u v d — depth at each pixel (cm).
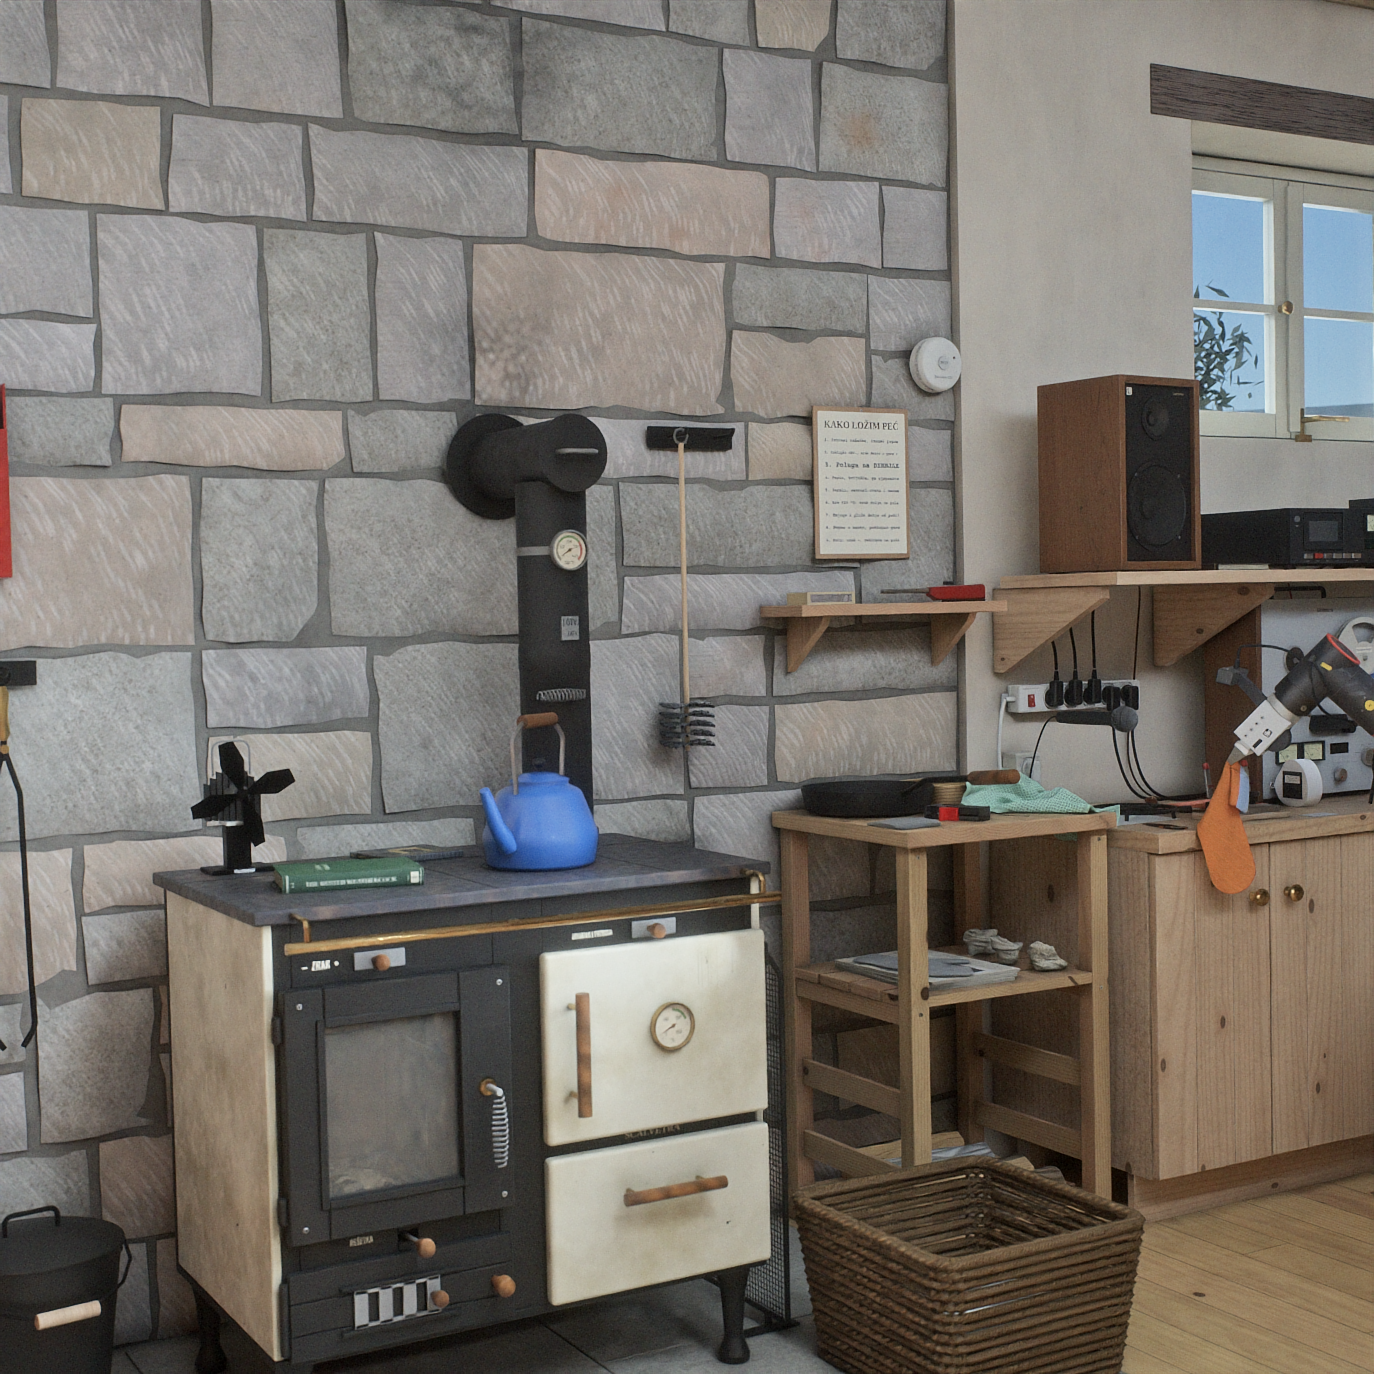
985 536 404.8
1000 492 406.5
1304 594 451.6
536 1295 288.1
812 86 384.1
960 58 398.7
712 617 373.8
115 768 317.7
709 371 371.8
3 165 308.4
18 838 311.8
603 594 362.1
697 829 374.3
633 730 365.1
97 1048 317.8
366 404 339.7
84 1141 318.6
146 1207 321.7
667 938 297.8
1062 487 388.0
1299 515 396.8
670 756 369.7
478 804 351.8
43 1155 315.4
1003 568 407.4
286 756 332.1
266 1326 271.0
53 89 312.3
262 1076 268.1
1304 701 356.7
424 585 343.5
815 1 383.0
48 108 311.2
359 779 339.3
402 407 343.0
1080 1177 405.3
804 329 384.5
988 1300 280.8
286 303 330.8
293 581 332.2
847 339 388.5
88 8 312.6
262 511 328.8
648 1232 293.9
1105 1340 294.1
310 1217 267.3
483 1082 279.1
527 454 323.9
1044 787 414.3
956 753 405.7
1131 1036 371.7
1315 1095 387.2
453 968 280.3
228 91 325.1
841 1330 302.5
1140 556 380.8
